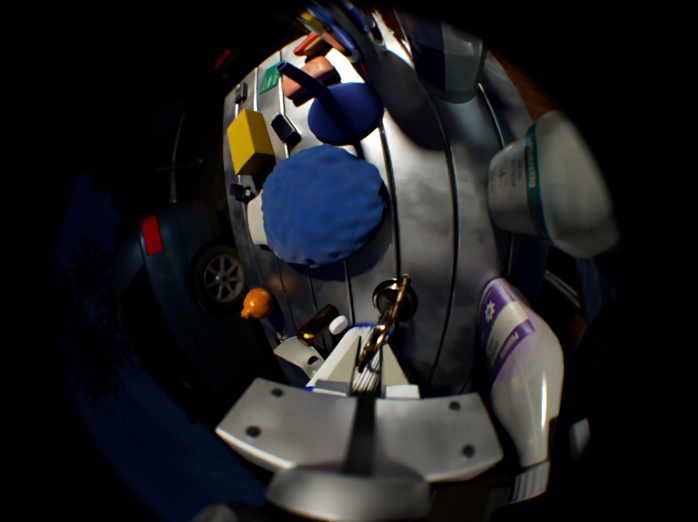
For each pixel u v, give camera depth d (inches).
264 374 69.95
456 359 8.54
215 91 27.00
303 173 6.82
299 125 6.72
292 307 13.66
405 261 7.95
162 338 33.49
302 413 2.49
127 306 31.79
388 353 4.86
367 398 2.76
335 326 10.24
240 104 6.55
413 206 6.61
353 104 4.31
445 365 9.10
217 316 57.12
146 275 27.83
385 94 4.10
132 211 50.32
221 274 51.71
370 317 10.40
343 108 4.47
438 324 8.36
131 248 22.27
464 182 4.91
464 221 5.71
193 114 40.06
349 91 3.82
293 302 13.32
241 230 12.95
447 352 8.70
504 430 34.41
